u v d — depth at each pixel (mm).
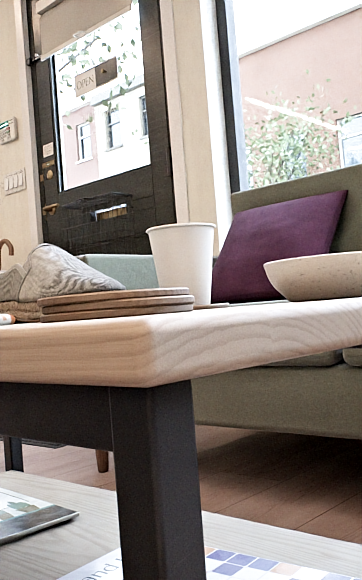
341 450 1759
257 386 1315
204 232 684
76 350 229
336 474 1525
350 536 1124
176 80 2524
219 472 1627
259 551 660
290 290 534
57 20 3040
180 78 2528
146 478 231
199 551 242
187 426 242
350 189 1806
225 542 692
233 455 1800
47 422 281
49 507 839
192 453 243
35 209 3228
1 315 574
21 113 3308
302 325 276
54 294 626
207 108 2437
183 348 219
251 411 1328
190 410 244
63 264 667
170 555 230
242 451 1841
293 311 274
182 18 2510
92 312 348
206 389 1413
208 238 690
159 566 229
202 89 2451
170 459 234
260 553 654
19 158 3335
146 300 352
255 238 1823
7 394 303
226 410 1375
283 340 264
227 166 2493
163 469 231
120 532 243
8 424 303
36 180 3243
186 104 2511
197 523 242
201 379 1424
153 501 230
